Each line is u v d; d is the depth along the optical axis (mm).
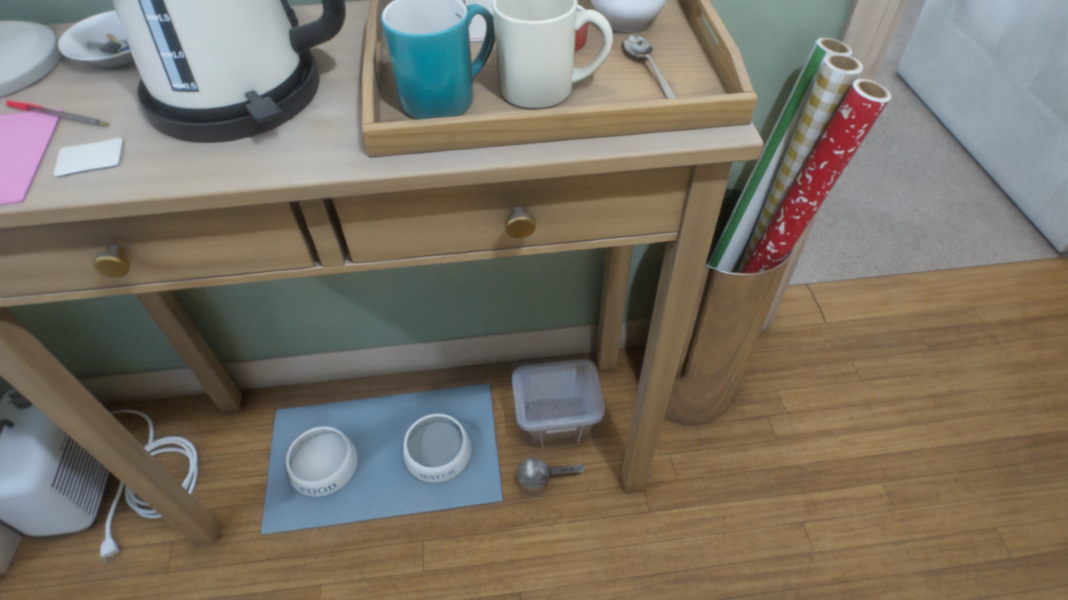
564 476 1336
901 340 1537
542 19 680
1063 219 1668
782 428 1398
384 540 1259
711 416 1385
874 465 1342
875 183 1883
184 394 1461
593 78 715
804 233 1309
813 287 1639
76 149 655
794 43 993
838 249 1722
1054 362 1494
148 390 1434
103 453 969
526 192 695
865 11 947
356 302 1317
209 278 735
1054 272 1657
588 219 736
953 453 1357
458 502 1301
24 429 1167
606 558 1233
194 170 640
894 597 1182
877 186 1875
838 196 1850
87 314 1249
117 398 1442
